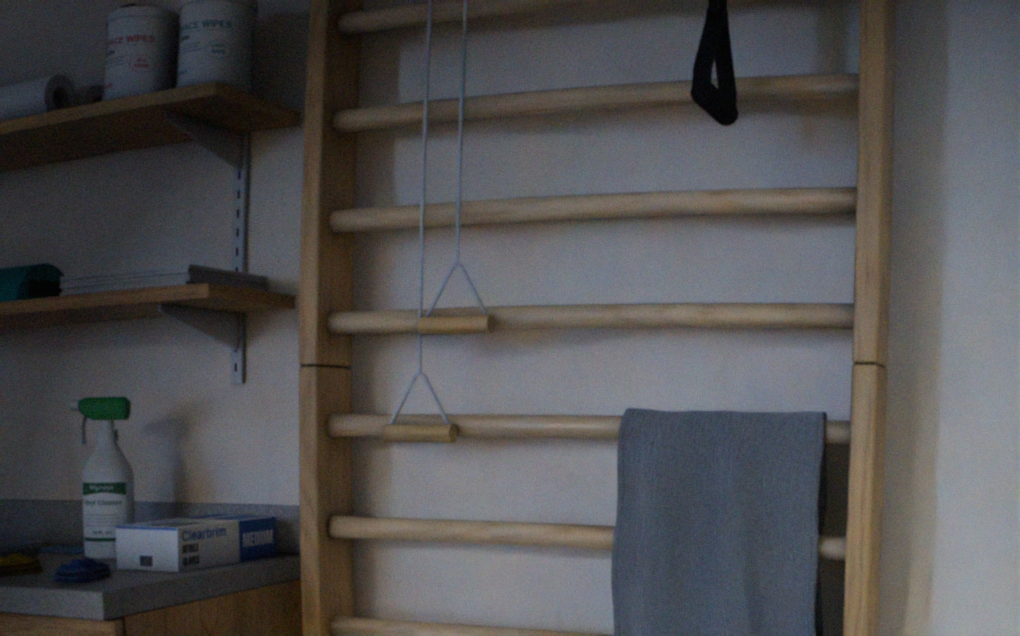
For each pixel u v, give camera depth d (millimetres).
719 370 1772
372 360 1911
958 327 1676
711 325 1665
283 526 1978
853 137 1671
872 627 1680
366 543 1962
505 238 1823
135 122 1774
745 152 1712
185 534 1727
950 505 1718
